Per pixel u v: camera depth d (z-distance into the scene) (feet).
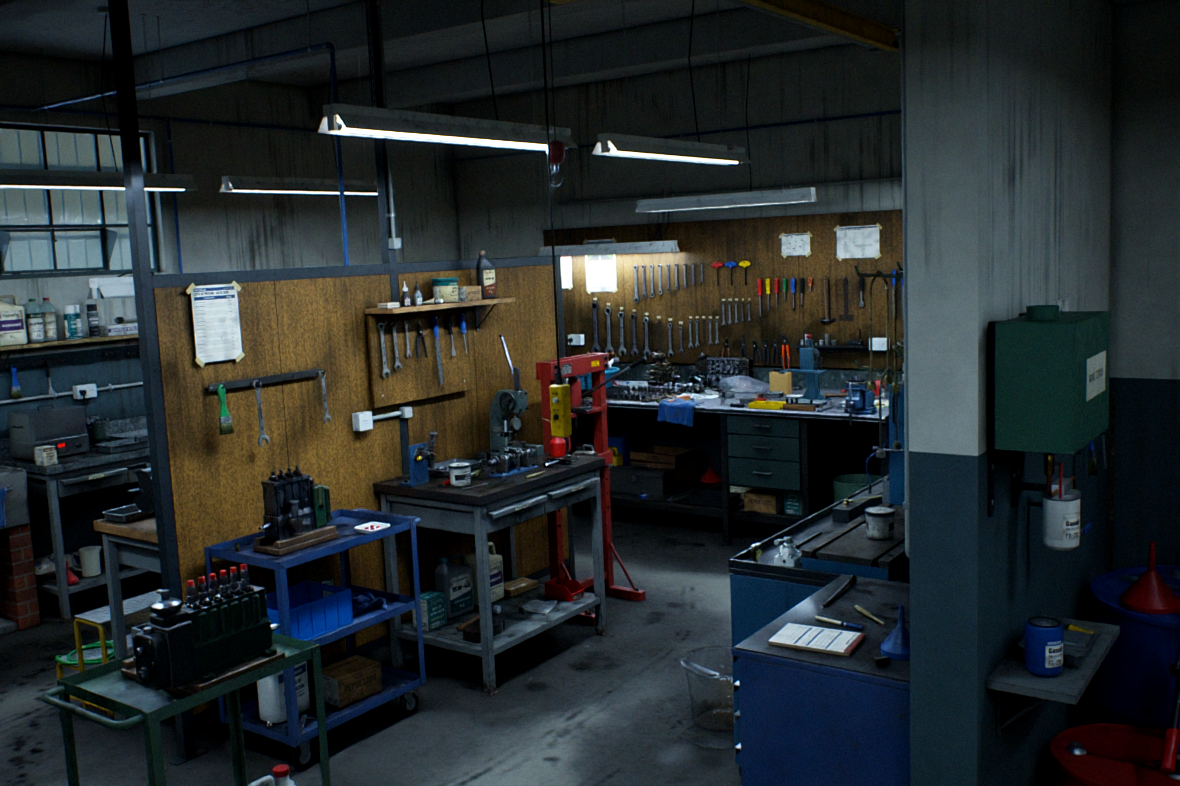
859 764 8.627
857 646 9.075
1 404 20.736
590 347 28.588
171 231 23.544
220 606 9.924
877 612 9.879
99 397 22.346
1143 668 9.704
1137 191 11.028
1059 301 9.462
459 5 16.676
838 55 23.879
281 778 10.784
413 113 12.059
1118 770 9.019
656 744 14.027
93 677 10.258
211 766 13.930
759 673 9.052
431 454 16.174
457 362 17.834
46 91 21.206
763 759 9.134
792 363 25.320
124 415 22.813
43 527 21.489
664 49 20.667
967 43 7.343
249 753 14.260
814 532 13.689
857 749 8.621
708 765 13.396
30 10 14.470
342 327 15.980
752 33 19.596
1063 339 7.337
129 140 13.139
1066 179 9.529
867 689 8.507
